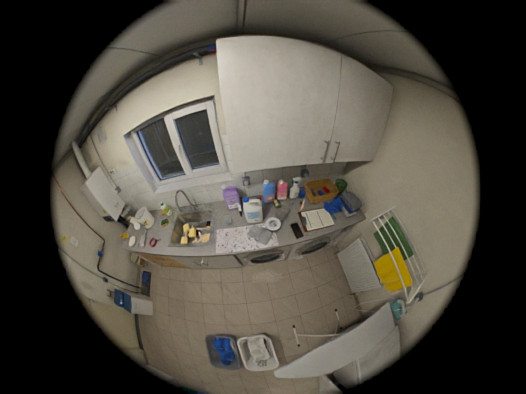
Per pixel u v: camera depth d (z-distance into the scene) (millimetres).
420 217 399
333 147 732
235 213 1198
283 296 1249
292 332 834
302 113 552
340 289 1192
